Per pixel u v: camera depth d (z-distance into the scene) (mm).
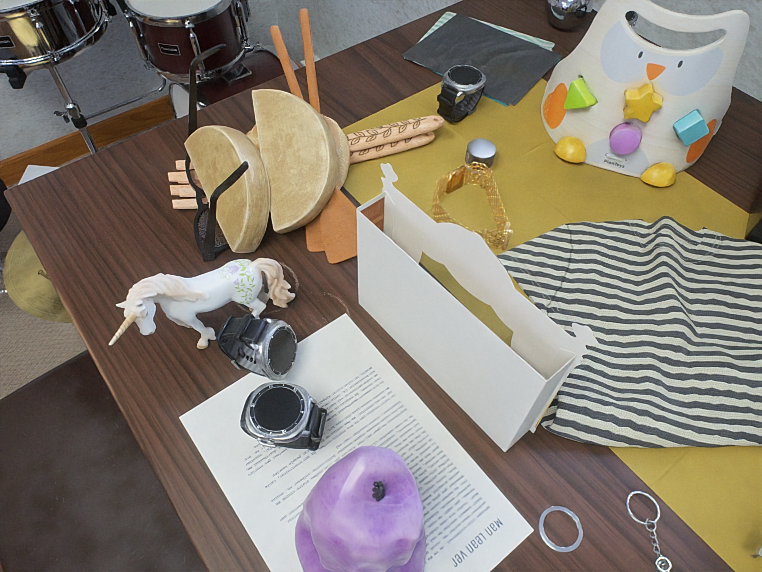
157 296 428
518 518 419
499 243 560
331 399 471
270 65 1511
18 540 570
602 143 617
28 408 635
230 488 428
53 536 569
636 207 604
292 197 534
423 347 464
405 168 634
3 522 579
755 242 569
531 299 531
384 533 308
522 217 593
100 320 513
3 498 589
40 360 1461
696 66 536
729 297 530
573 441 454
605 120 600
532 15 825
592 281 536
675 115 572
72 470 602
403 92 715
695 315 522
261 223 535
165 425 457
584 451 450
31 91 1688
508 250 564
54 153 1844
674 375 479
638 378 472
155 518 578
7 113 1687
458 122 681
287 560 400
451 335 412
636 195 614
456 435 456
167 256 557
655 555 406
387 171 418
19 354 1470
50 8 1189
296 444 441
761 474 440
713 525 418
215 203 463
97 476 600
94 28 1307
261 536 409
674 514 423
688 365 483
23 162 1801
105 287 535
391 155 646
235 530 412
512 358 361
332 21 1750
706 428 447
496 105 701
